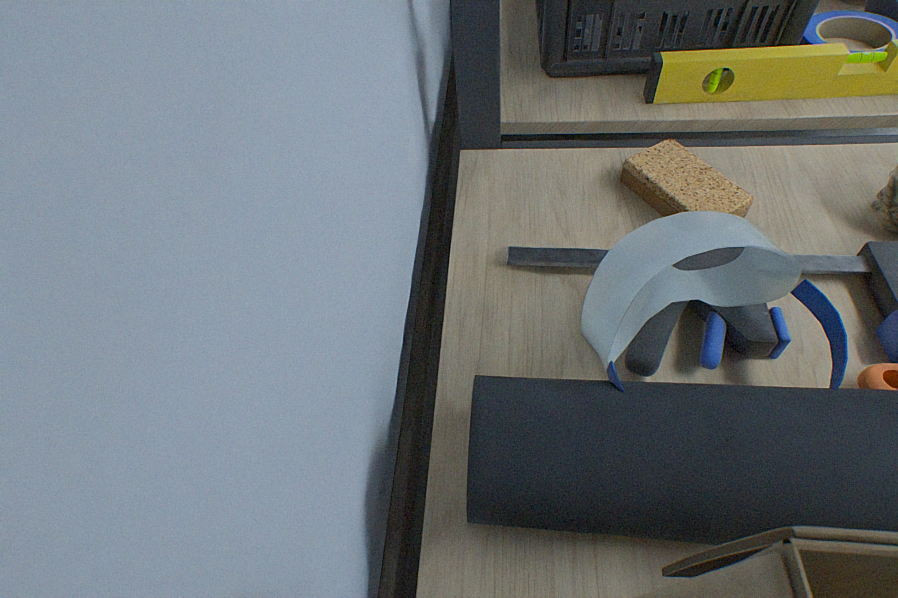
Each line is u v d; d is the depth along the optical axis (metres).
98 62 0.122
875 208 0.487
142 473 0.137
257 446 0.201
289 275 0.232
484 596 0.335
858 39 0.665
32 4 0.106
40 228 0.106
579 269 0.485
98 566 0.123
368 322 0.367
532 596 0.333
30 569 0.106
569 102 0.637
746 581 0.131
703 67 0.583
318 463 0.272
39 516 0.107
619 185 0.546
